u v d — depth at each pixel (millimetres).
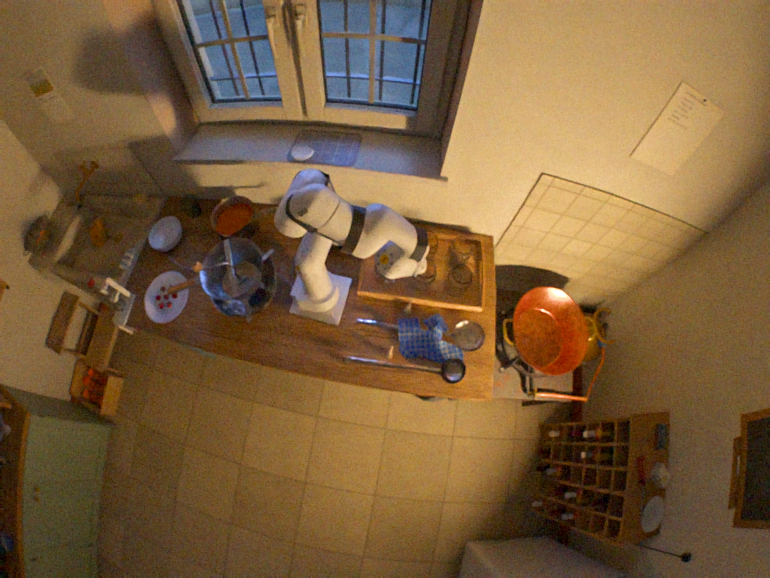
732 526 319
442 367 957
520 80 605
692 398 772
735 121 400
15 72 517
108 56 590
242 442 1583
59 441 1013
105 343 1544
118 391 1619
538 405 1691
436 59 746
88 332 1626
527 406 1692
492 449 1586
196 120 1069
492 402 1710
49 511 786
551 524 1342
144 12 585
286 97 938
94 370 1640
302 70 837
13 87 576
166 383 1703
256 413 1664
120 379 1646
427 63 764
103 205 1323
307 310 1031
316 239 820
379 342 1006
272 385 1741
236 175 1106
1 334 925
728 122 418
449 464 1556
